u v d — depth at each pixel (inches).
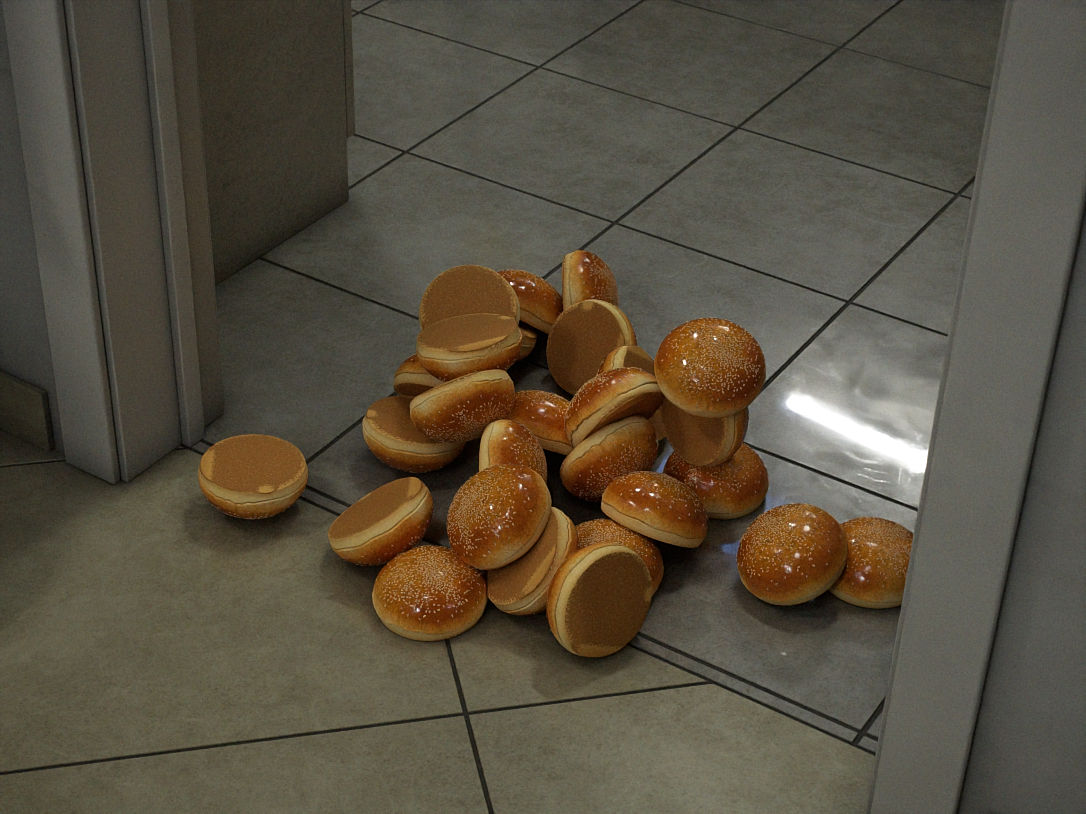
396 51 114.37
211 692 69.94
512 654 72.01
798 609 74.52
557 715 69.46
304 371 86.83
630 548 71.55
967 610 58.10
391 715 69.23
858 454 82.84
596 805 65.97
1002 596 57.79
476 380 76.61
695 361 74.59
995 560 56.64
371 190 100.57
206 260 79.32
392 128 106.32
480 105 109.04
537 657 71.92
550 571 71.55
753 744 68.54
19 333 79.10
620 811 65.78
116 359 76.54
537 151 104.58
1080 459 54.01
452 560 73.23
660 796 66.39
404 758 67.52
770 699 70.43
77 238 73.21
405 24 117.52
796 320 91.42
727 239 97.44
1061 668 57.85
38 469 80.43
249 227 93.21
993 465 55.09
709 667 71.73
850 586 74.33
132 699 69.54
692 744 68.46
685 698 70.35
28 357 79.55
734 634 73.25
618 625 71.56
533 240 96.84
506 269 94.49
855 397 86.34
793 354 89.06
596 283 86.74
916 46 116.92
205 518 78.09
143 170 74.13
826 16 120.18
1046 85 48.72
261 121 91.24
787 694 70.66
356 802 65.78
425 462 79.15
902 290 93.89
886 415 85.26
